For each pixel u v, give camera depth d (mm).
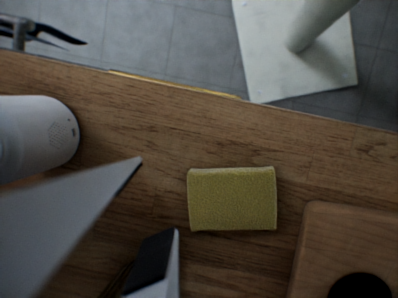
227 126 292
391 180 295
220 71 1171
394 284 291
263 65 1148
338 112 1179
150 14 1145
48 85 293
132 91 290
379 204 299
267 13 1114
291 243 311
